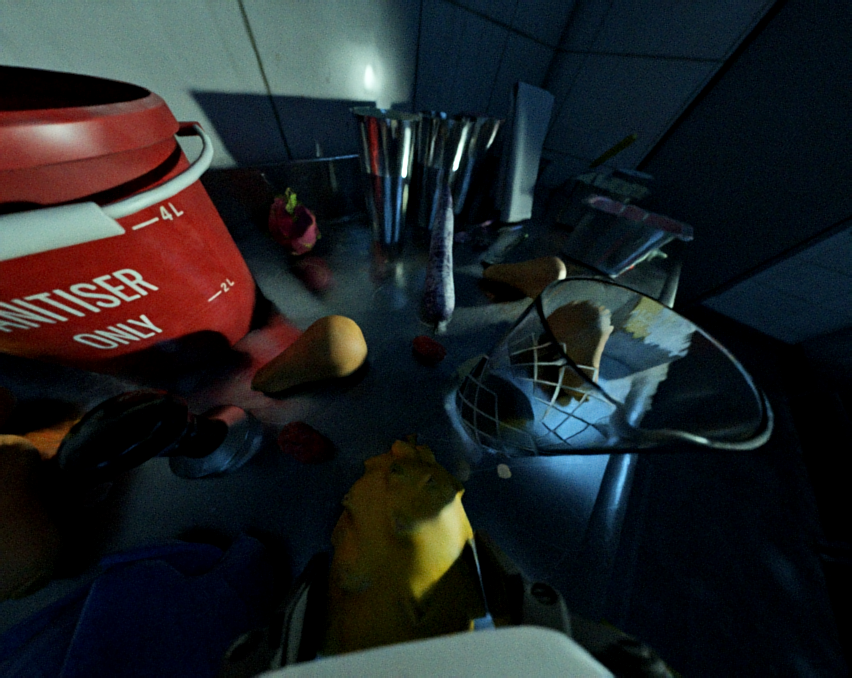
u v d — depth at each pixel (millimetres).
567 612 65
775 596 766
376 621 75
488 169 689
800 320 1460
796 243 478
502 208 453
